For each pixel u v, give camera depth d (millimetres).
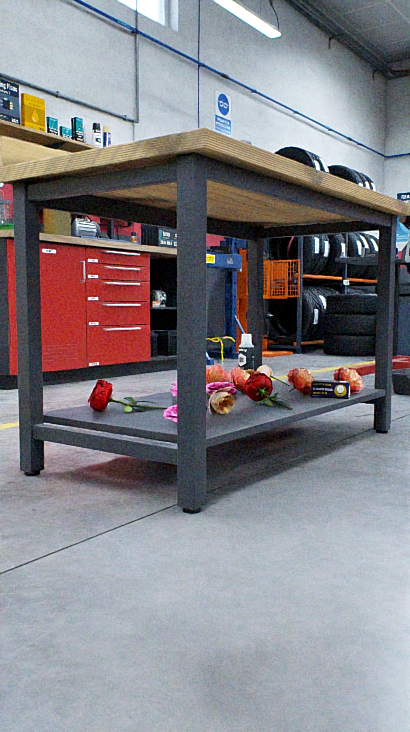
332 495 1679
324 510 1556
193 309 1471
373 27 8363
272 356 6305
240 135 6625
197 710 790
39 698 814
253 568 1211
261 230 2751
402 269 9668
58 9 4683
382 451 2192
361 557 1267
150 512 1537
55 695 820
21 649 929
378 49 9077
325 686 840
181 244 1477
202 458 1530
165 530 1414
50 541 1349
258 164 1570
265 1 6855
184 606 1058
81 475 1872
